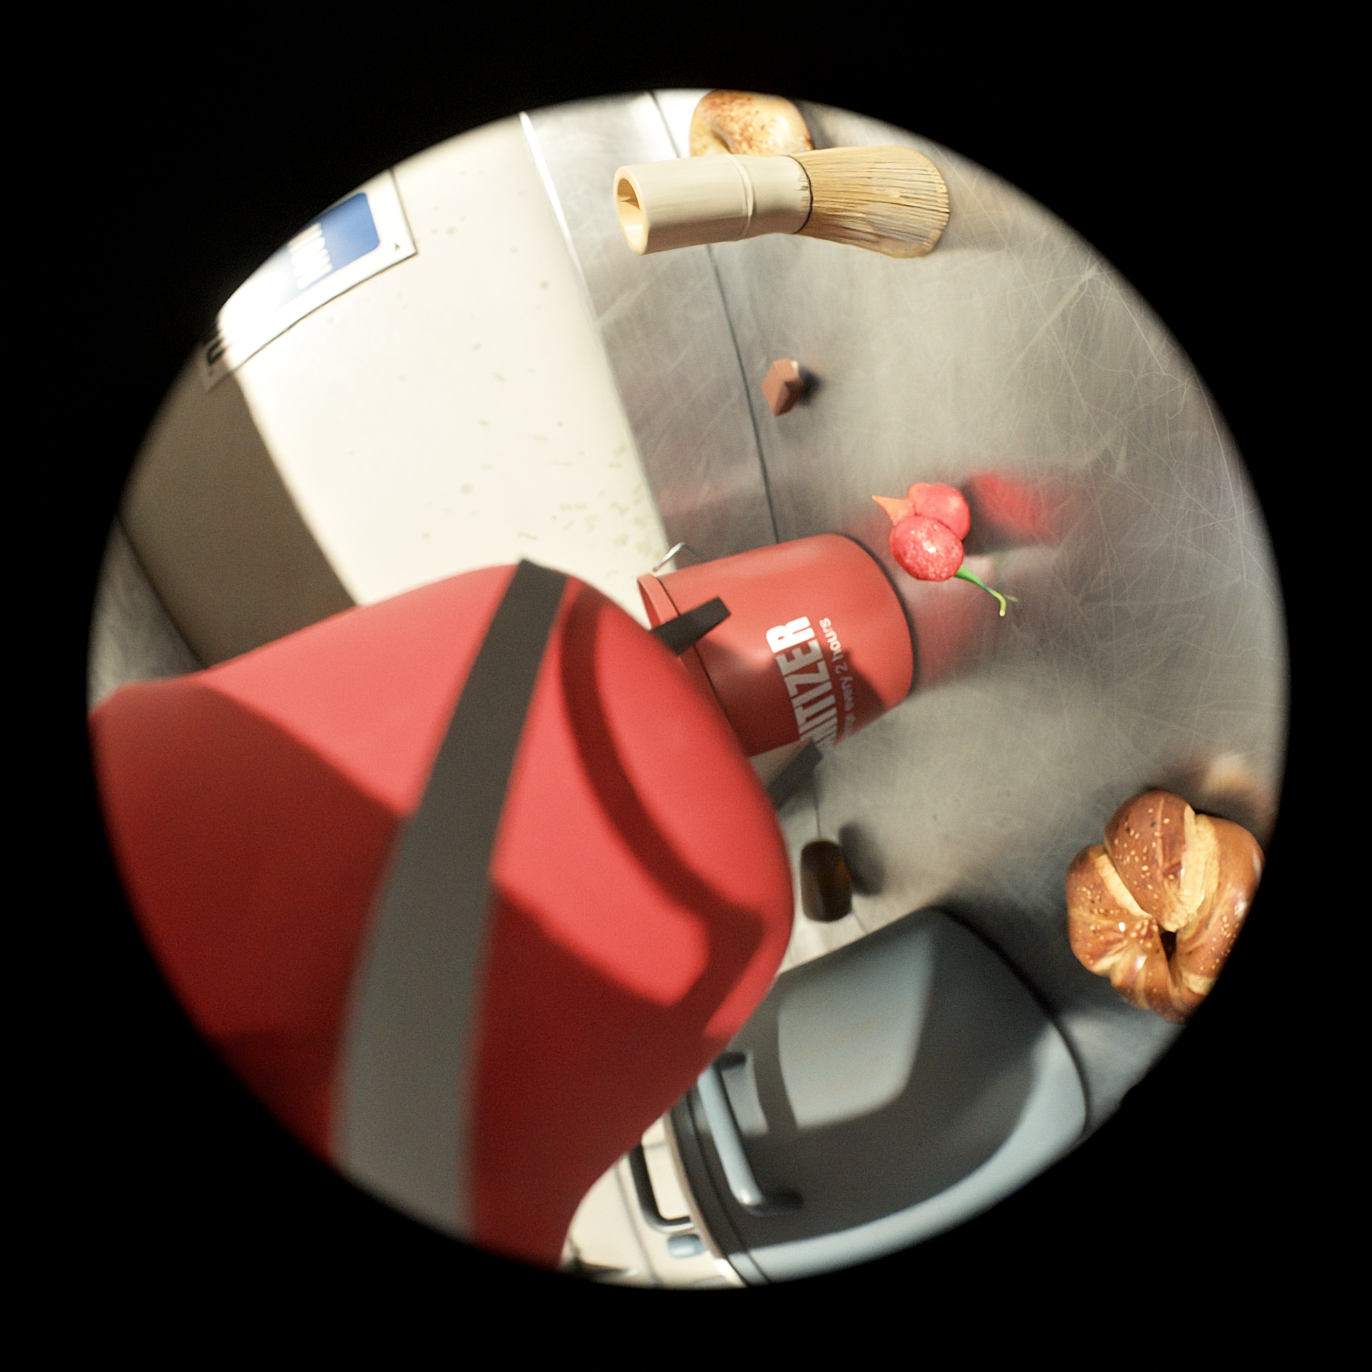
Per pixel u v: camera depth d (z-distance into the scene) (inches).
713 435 12.54
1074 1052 6.98
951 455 6.39
